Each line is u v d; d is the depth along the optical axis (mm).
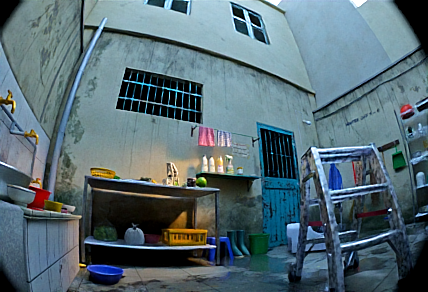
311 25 4596
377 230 2392
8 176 508
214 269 1659
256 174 3080
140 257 2069
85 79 2416
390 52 2549
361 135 3076
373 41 2895
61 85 2033
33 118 1413
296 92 4229
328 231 715
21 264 309
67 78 2200
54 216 633
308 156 1011
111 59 2664
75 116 2235
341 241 2326
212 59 3459
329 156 958
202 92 3182
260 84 3767
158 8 3386
